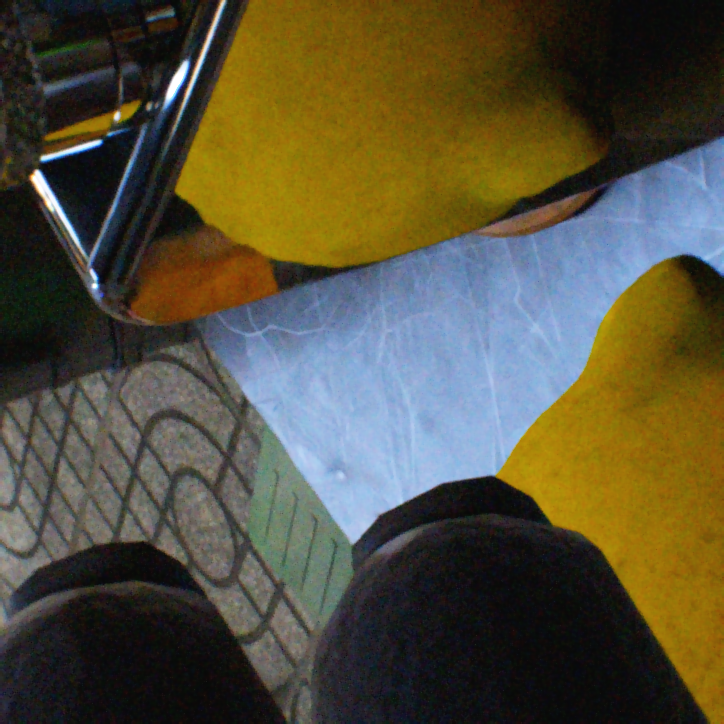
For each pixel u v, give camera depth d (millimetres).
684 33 207
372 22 170
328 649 84
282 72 170
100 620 90
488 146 205
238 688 91
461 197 214
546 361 322
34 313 1725
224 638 92
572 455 231
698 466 221
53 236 1722
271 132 178
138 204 181
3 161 163
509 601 80
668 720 83
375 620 82
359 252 213
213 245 193
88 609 91
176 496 2212
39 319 1729
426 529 85
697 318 237
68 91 165
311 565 1399
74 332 1751
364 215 204
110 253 188
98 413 2317
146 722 88
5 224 1694
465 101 193
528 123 205
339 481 388
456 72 186
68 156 188
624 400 232
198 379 2082
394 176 200
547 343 320
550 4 184
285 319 387
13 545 2677
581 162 224
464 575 81
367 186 198
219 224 189
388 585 83
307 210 196
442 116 193
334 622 84
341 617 84
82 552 97
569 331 314
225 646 92
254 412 2003
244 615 2163
